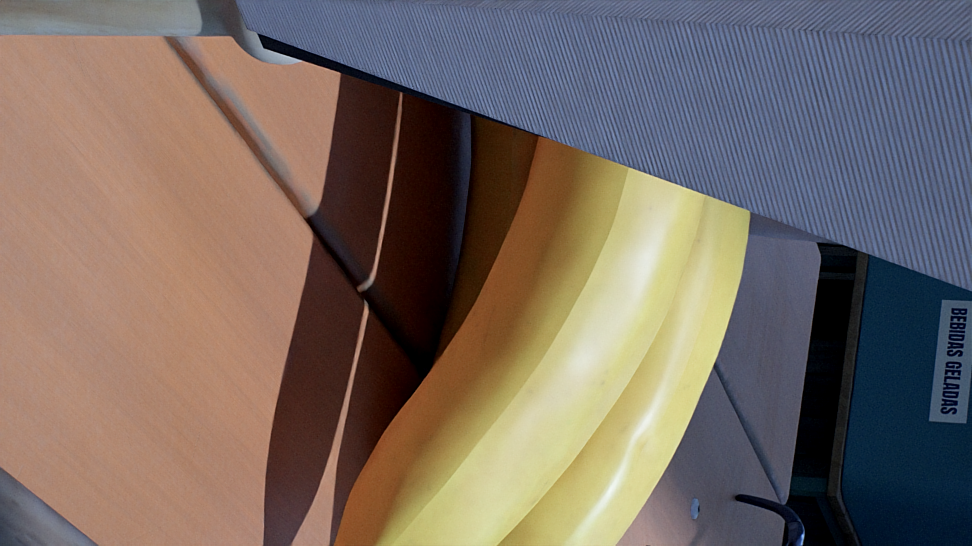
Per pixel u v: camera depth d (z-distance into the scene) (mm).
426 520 451
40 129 389
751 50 101
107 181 412
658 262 453
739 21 101
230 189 459
